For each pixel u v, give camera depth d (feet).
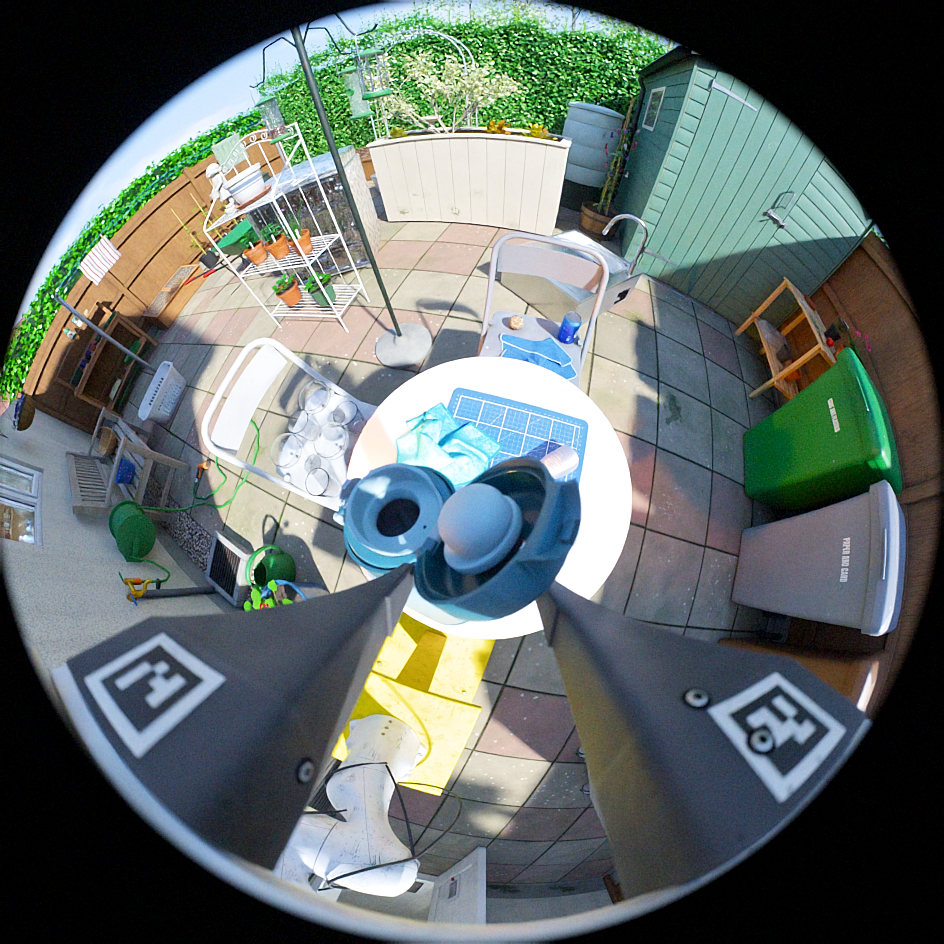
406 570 0.279
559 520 0.209
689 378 4.494
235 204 2.066
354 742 1.119
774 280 2.887
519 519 0.264
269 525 4.093
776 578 2.330
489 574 0.268
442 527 0.254
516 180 4.265
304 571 3.879
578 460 1.725
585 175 4.871
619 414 4.328
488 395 1.864
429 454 1.655
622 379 4.504
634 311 4.973
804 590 1.663
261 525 4.098
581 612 0.183
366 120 5.655
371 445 1.819
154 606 1.987
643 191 3.580
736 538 3.630
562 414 1.809
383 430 1.843
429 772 1.259
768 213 1.596
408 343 4.622
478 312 4.993
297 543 3.998
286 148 6.391
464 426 1.783
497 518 0.240
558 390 1.866
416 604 0.431
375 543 0.376
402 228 6.172
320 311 5.318
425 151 3.764
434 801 2.635
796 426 2.434
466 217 5.783
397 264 5.602
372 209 4.926
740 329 4.561
